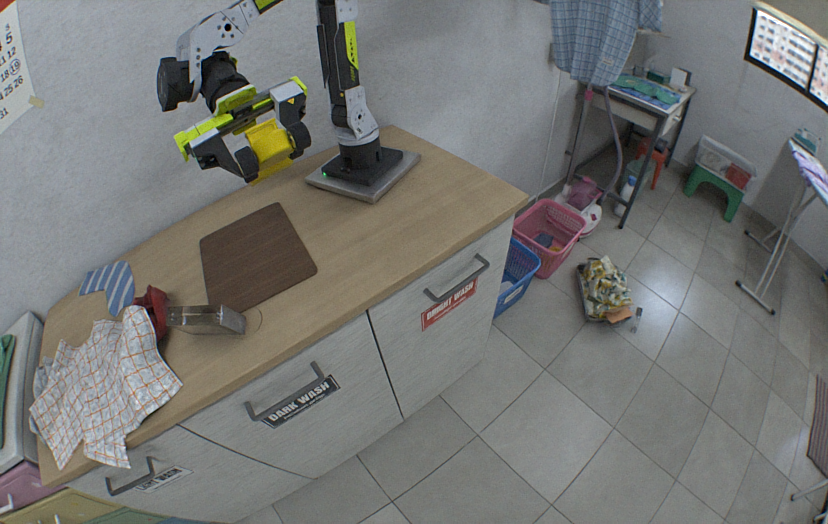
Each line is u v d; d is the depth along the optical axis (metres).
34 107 0.273
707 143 1.906
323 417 0.635
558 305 1.434
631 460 0.858
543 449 0.966
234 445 0.481
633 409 1.011
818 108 0.851
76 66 0.317
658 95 1.351
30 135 0.290
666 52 1.867
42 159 0.338
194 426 0.387
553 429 1.017
